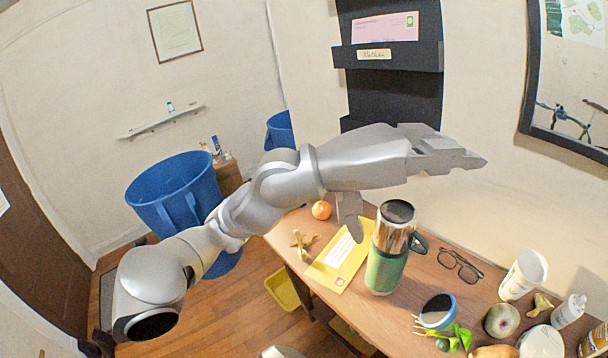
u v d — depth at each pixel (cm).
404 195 55.6
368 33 41.6
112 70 123.0
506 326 16.4
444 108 36.6
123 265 13.1
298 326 93.5
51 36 73.5
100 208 144.6
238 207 20.2
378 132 18.2
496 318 18.7
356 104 56.7
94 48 105.6
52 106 94.5
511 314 17.0
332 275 43.3
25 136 80.2
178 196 93.7
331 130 70.8
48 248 81.5
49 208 99.8
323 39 55.0
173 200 92.4
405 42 33.3
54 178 108.0
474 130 32.6
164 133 170.2
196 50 161.4
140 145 158.8
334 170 17.3
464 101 32.2
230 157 184.9
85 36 96.0
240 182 194.6
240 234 25.7
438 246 42.5
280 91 231.9
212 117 194.8
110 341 69.7
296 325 94.2
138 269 13.6
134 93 142.2
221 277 129.3
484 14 20.9
